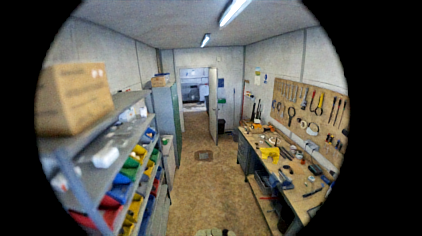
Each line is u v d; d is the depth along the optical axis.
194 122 5.380
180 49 3.737
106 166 0.762
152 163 1.564
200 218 1.945
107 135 1.140
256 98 3.282
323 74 1.384
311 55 1.530
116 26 1.318
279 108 2.318
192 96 8.228
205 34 2.057
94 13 0.894
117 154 0.868
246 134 2.464
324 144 1.406
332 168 1.270
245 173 2.518
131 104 1.015
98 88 0.721
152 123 2.608
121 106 0.937
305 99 1.704
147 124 1.353
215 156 3.342
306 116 1.704
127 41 1.806
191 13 1.181
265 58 2.703
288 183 1.319
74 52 0.900
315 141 1.552
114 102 1.070
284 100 2.177
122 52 1.667
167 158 2.101
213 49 3.738
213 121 3.840
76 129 0.546
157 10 1.048
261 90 3.003
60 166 0.418
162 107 2.497
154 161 1.598
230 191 2.371
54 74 0.437
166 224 1.761
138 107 2.134
